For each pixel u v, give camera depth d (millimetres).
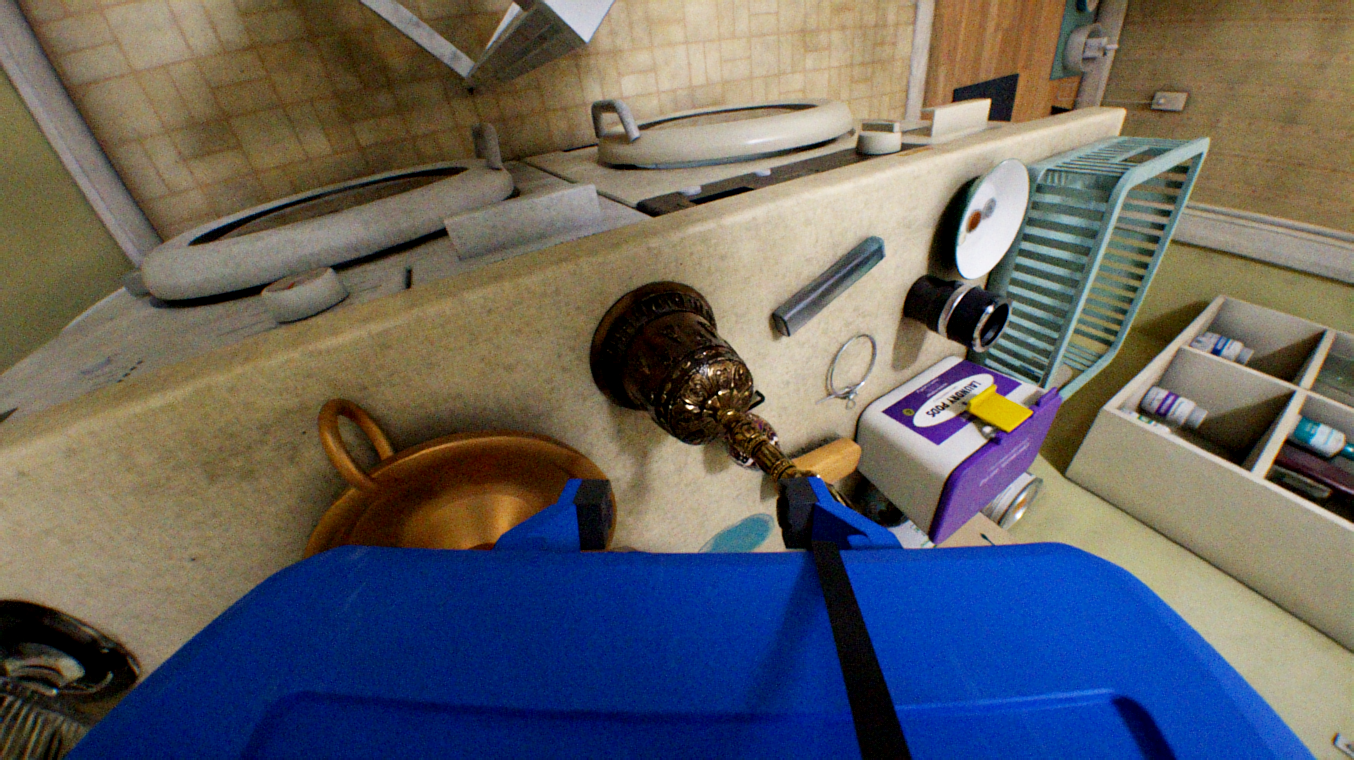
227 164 763
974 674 68
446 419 253
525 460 272
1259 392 699
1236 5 1423
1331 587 472
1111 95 1906
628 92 1059
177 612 222
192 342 287
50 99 567
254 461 211
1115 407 691
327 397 216
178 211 754
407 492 243
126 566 199
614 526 316
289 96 766
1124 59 1811
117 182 678
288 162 808
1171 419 774
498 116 951
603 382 287
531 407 278
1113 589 81
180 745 54
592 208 385
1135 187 1955
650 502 376
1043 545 96
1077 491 764
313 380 209
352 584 90
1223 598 566
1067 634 73
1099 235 373
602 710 65
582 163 767
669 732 64
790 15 1164
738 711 65
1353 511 608
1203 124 1654
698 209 307
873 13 1282
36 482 166
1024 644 72
